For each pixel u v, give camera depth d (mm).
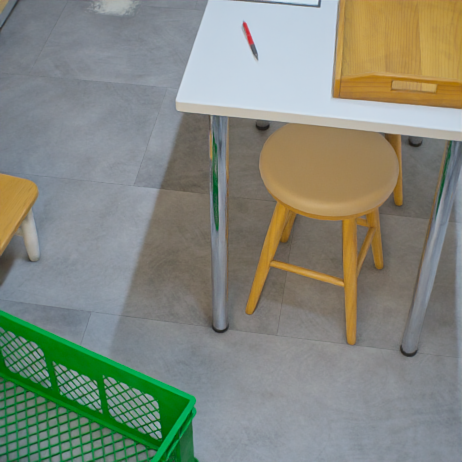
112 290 2364
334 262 2434
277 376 2183
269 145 2076
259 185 2636
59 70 3017
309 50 1823
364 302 2340
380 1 1935
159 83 2966
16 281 2384
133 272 2407
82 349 1921
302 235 2501
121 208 2570
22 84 2965
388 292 2363
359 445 2054
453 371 2193
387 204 2585
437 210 1873
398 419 2100
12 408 2115
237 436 2070
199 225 2525
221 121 1795
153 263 2429
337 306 2331
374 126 1679
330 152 2052
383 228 2520
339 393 2150
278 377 2181
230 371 2193
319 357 2221
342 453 2040
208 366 2202
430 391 2153
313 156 2042
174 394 1851
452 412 2113
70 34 3162
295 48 1827
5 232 2171
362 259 2201
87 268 2416
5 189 2273
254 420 2099
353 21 1881
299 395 2146
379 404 2129
